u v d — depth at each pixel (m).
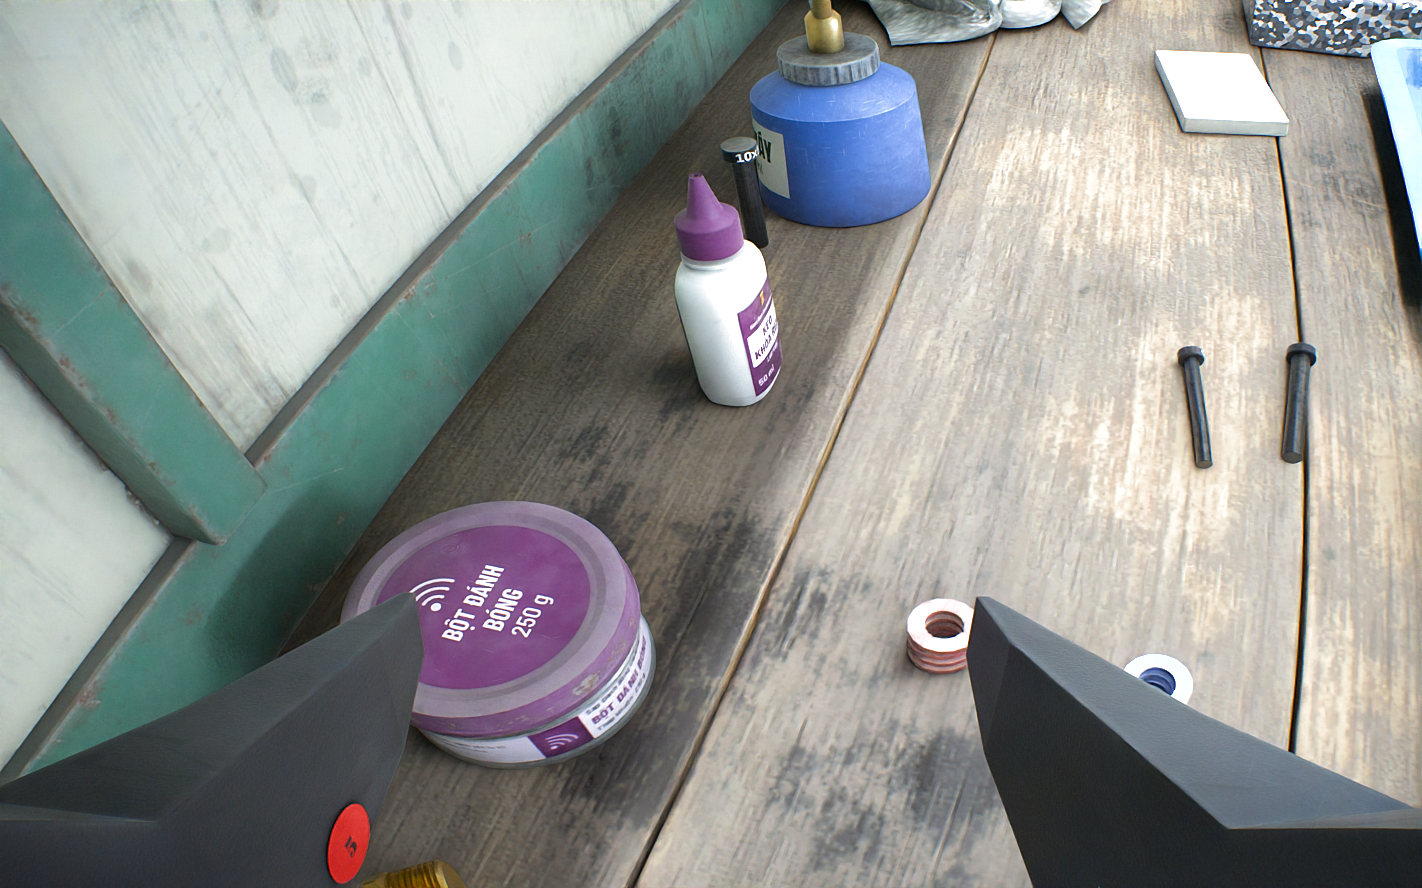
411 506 0.408
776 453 0.400
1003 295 0.448
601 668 0.293
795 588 0.353
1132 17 0.649
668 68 0.570
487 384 0.455
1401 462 0.346
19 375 0.252
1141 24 0.639
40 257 0.229
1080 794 0.091
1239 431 0.371
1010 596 0.337
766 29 0.695
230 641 0.336
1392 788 0.260
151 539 0.307
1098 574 0.337
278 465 0.348
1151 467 0.366
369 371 0.386
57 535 0.272
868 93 0.456
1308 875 0.058
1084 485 0.365
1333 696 0.286
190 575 0.315
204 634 0.324
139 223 0.281
